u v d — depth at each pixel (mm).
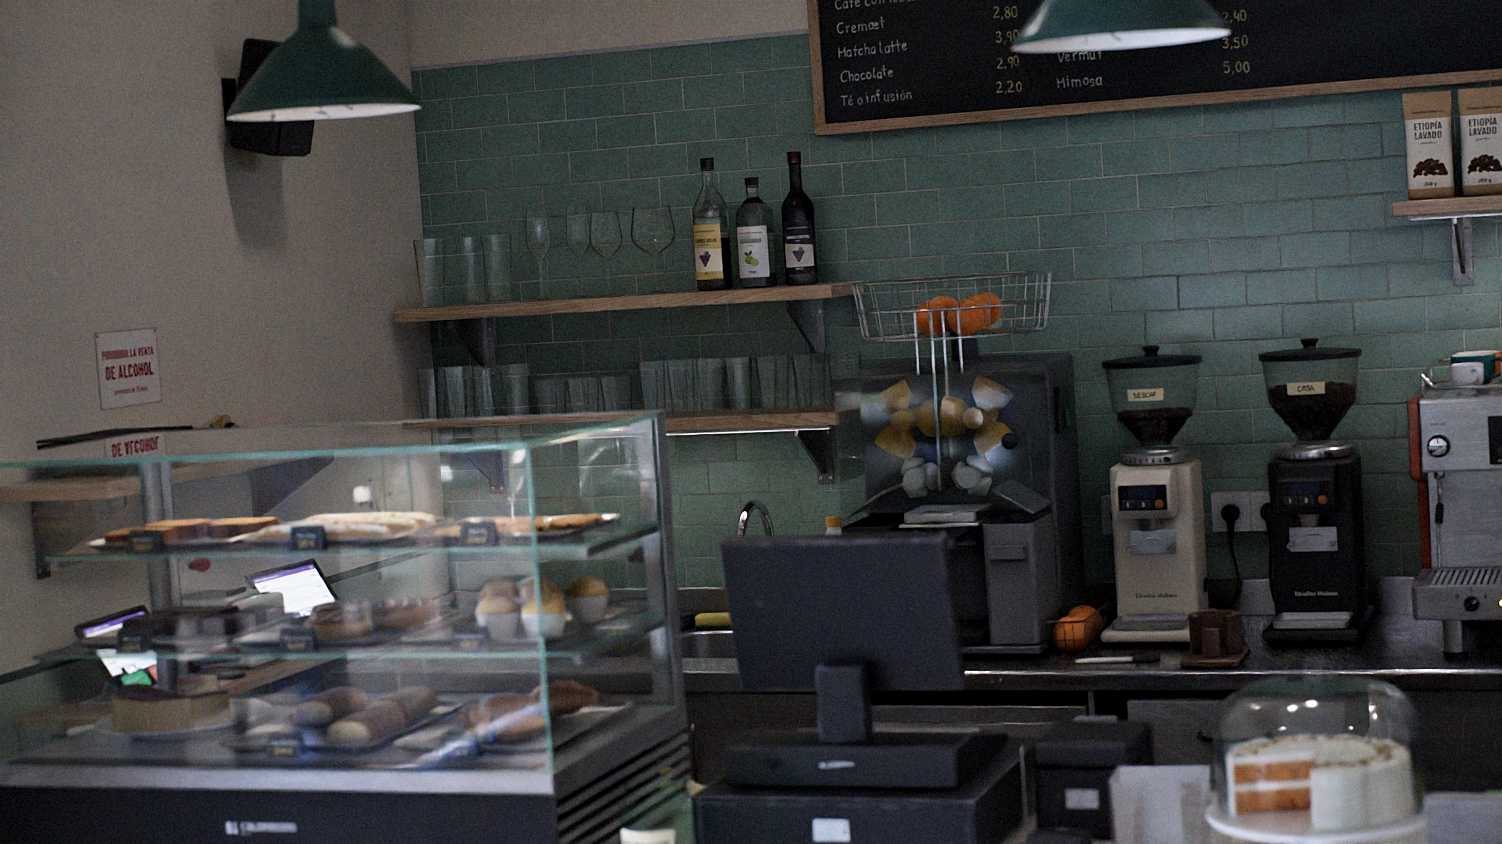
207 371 5141
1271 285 5392
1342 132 5312
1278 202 5371
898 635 3471
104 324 4806
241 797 3544
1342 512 5091
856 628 3488
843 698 3479
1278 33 5320
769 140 5747
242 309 5278
